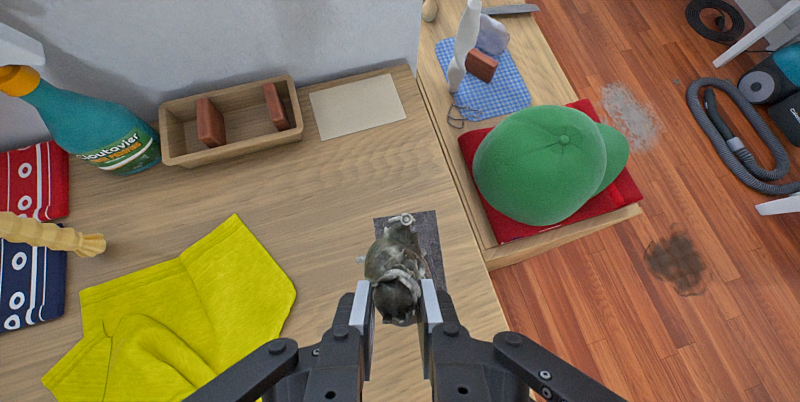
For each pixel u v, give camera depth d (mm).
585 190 484
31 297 405
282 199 464
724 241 1246
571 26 1571
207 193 464
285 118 463
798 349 1128
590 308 1155
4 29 288
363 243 447
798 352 1125
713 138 1361
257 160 482
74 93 367
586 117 493
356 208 462
